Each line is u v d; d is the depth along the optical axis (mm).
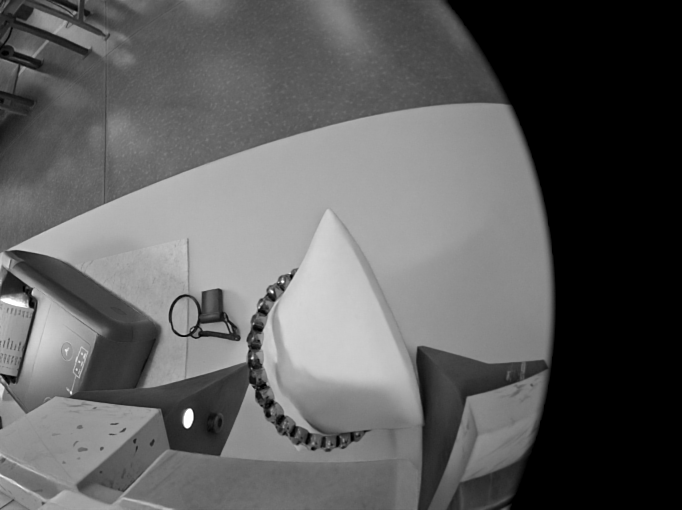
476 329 50
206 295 179
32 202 2496
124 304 228
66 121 2185
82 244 297
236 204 170
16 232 2697
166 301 209
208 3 1078
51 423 81
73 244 309
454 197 58
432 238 73
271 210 151
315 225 129
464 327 57
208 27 1107
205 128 1182
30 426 82
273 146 147
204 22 1123
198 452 82
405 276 88
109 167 1717
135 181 1536
